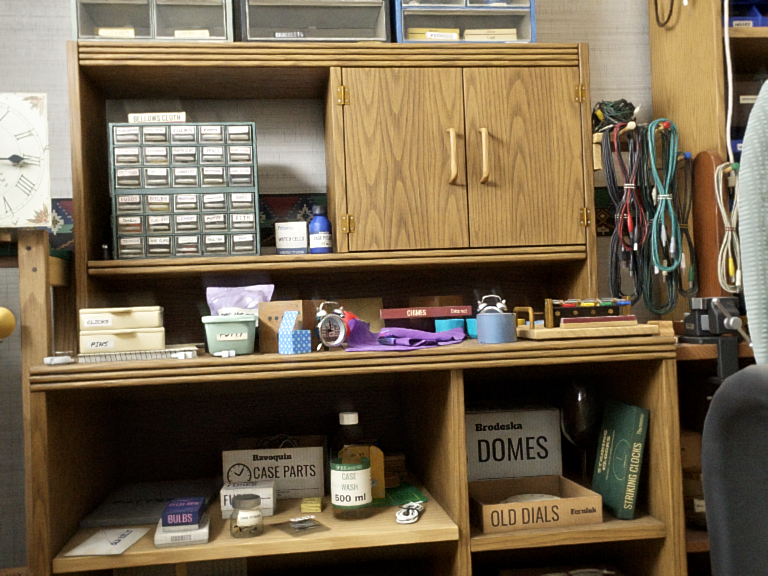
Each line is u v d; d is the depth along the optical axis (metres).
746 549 0.467
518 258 1.758
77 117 1.645
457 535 1.403
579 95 1.783
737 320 1.474
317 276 1.964
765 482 0.473
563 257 1.772
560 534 1.437
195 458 1.925
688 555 1.990
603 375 1.711
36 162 1.455
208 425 1.931
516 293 2.028
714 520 0.475
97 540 1.385
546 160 1.772
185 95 1.903
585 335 1.462
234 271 1.700
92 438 1.627
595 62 2.106
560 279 1.951
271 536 1.390
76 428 1.501
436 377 1.544
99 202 1.791
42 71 1.926
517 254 1.768
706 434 0.478
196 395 1.928
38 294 1.487
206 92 1.884
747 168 0.597
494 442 1.743
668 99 2.000
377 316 1.952
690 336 1.593
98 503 1.662
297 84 1.844
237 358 1.348
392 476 1.702
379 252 1.721
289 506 1.591
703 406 1.890
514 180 1.762
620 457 1.529
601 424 1.637
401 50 1.735
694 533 1.606
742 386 0.438
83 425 1.555
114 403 1.858
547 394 2.041
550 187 1.772
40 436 1.308
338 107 1.716
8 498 1.896
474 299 2.014
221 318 1.376
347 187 1.714
